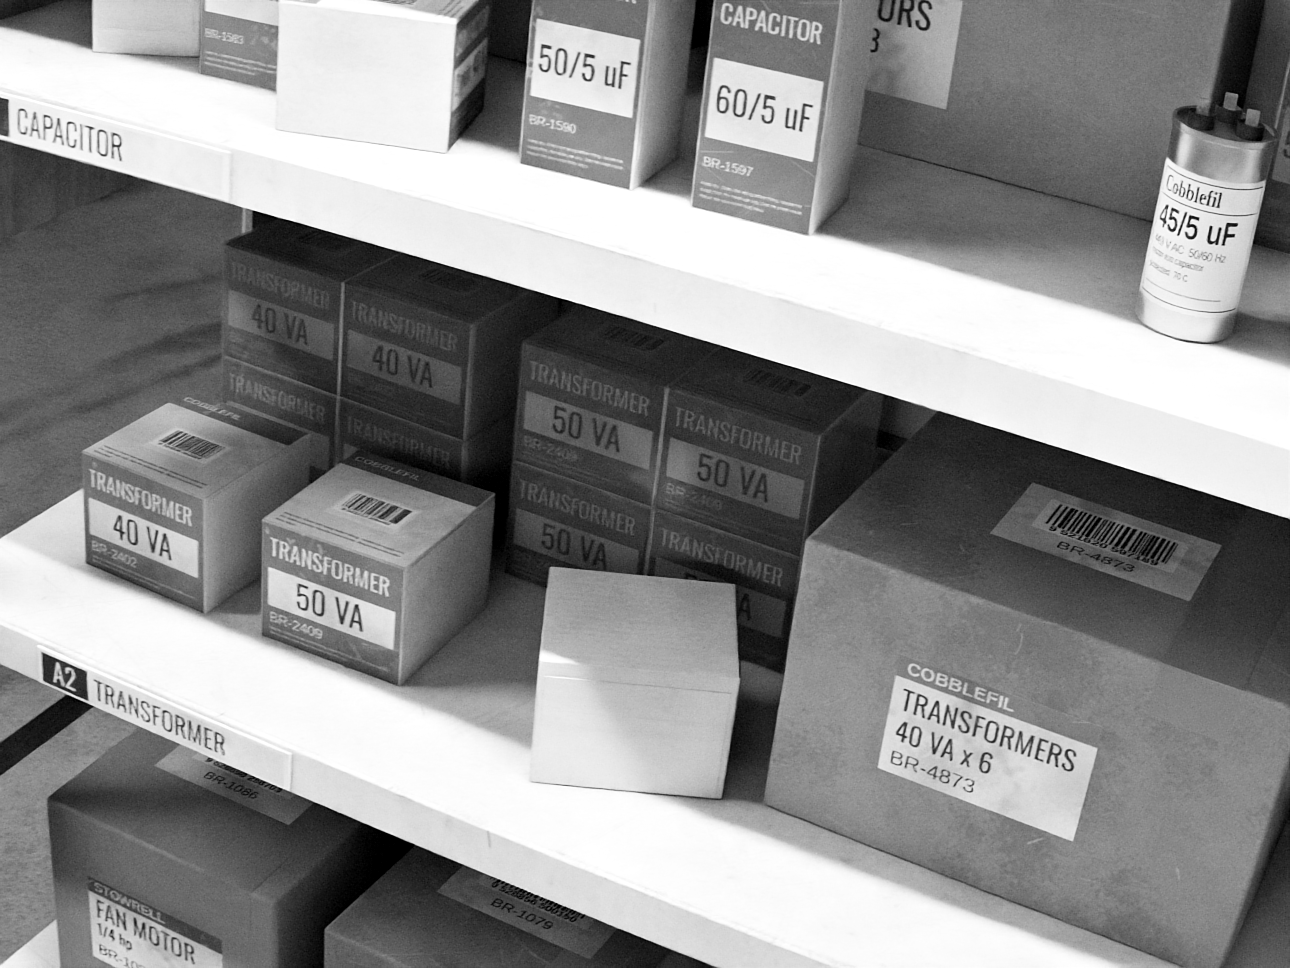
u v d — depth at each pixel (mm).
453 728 1312
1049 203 1158
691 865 1213
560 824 1236
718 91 1056
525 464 1439
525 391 1412
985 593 1145
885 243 1073
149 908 1483
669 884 1196
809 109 1040
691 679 1230
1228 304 992
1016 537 1204
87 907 1520
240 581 1427
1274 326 1031
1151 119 1123
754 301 1004
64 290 3060
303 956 1479
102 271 3134
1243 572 1194
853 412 1364
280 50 1117
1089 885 1174
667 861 1214
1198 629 1131
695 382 1367
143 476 1376
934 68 1169
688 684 1232
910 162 1194
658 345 1413
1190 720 1101
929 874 1225
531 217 1056
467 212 1060
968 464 1284
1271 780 1090
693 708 1239
